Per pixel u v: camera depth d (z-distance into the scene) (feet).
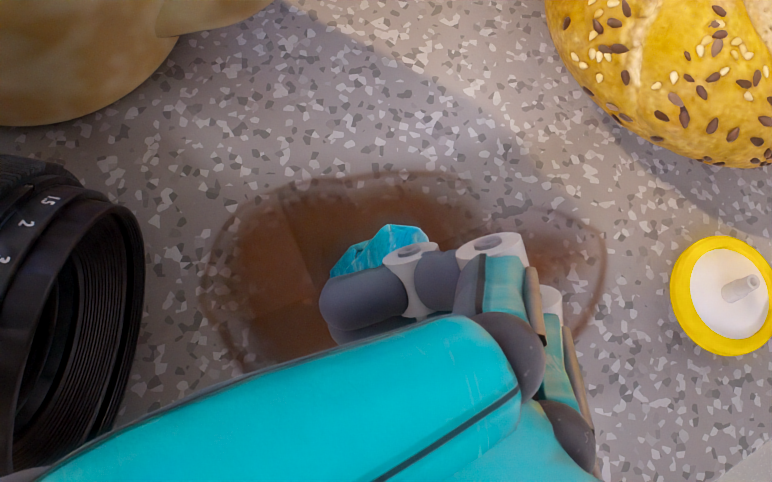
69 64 0.445
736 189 0.689
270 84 0.581
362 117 0.595
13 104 0.453
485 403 0.188
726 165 0.621
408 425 0.172
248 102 0.567
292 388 0.167
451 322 0.203
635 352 0.580
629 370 0.571
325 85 0.597
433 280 0.294
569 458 0.213
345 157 0.575
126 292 0.435
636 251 0.623
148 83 0.545
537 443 0.207
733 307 0.581
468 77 0.647
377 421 0.169
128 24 0.466
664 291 0.614
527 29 0.694
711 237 0.601
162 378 0.455
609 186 0.644
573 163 0.642
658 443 0.550
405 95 0.618
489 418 0.189
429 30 0.657
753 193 0.694
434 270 0.295
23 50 0.408
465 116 0.628
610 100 0.600
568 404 0.242
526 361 0.207
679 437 0.558
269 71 0.586
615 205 0.637
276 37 0.602
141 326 0.465
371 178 0.574
